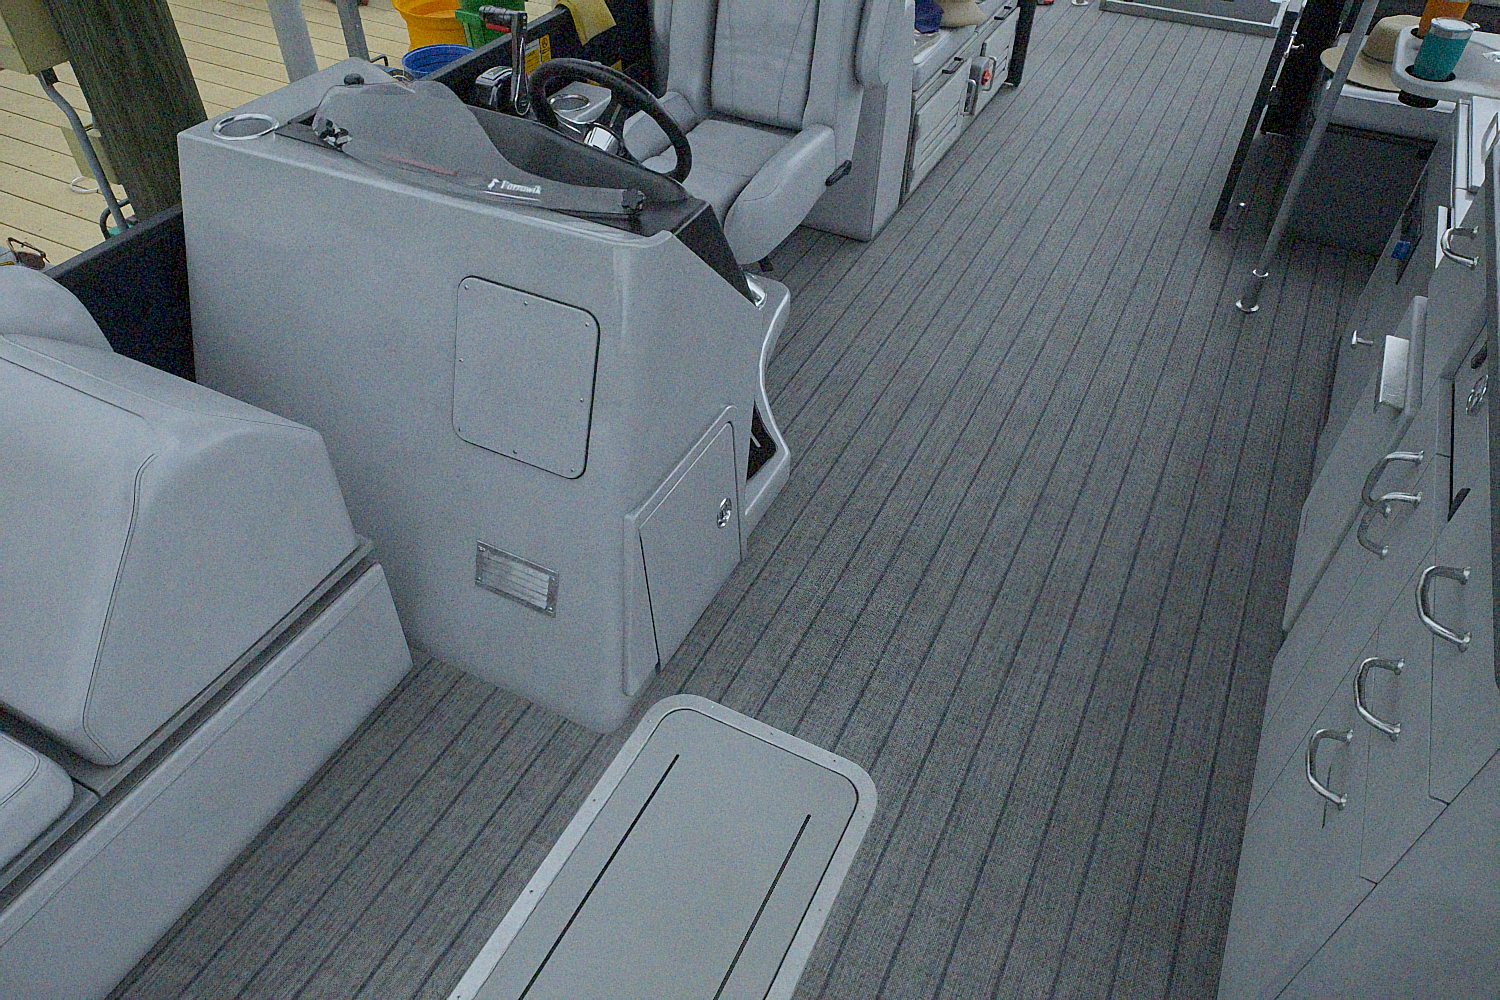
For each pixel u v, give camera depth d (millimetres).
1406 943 1118
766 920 1622
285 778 1718
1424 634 1157
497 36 3736
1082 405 2593
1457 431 1374
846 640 2036
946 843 1725
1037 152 3639
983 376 2676
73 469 1327
